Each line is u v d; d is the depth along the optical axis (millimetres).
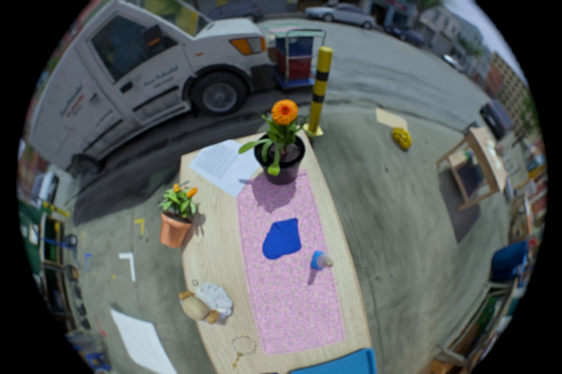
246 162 609
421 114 1823
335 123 1646
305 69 1858
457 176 1103
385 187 1310
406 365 466
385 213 1208
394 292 909
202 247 476
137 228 1185
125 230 1167
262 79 1378
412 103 1938
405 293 885
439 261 945
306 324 362
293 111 345
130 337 588
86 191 1407
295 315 378
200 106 1465
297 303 396
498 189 493
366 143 1526
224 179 581
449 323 558
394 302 868
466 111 2246
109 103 798
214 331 348
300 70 1847
